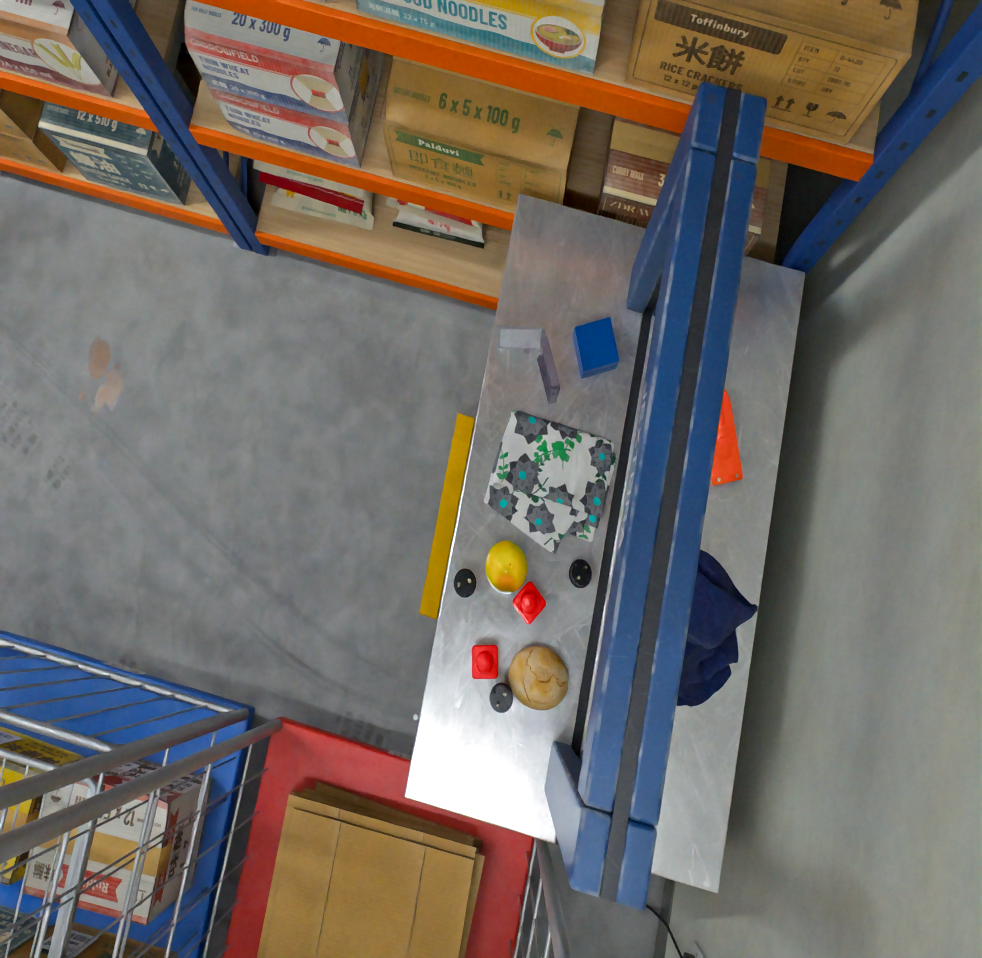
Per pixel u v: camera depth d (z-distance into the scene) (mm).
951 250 1188
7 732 1987
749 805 1617
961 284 1140
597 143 1754
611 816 913
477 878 1848
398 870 1808
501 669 1455
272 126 1684
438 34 1265
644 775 915
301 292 2358
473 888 1845
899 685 1111
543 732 1441
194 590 2249
